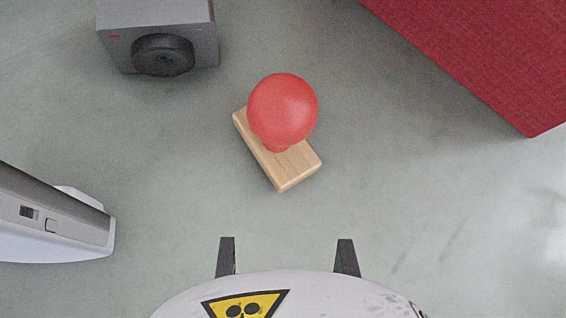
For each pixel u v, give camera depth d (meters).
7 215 0.114
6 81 0.231
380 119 0.243
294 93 0.169
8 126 0.224
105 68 0.238
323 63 0.250
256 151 0.214
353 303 0.084
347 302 0.084
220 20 0.252
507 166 0.241
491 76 0.230
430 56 0.253
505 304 0.219
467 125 0.246
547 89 0.210
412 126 0.243
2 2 0.244
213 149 0.230
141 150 0.226
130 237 0.213
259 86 0.172
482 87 0.241
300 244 0.219
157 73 0.228
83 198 0.174
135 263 0.210
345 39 0.256
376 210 0.228
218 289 0.089
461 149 0.242
